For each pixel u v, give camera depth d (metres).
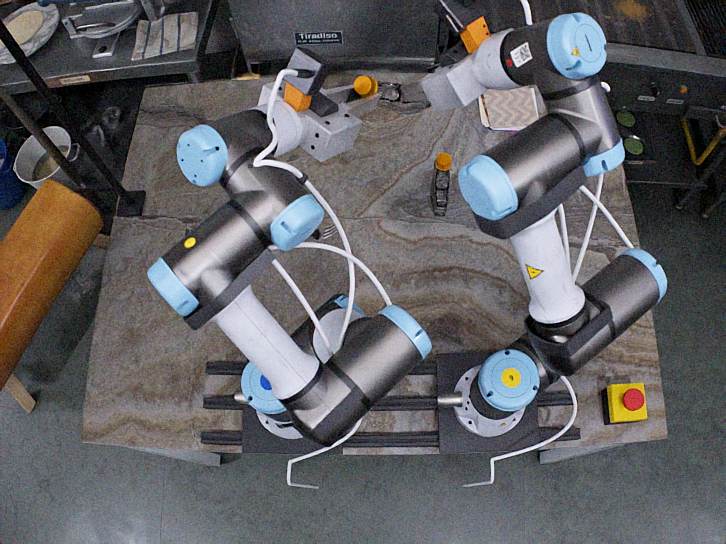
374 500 1.742
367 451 0.991
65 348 1.951
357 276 1.116
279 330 0.588
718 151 1.732
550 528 1.687
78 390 1.891
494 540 1.681
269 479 1.773
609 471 1.746
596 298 0.606
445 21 0.586
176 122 1.274
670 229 2.070
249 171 0.558
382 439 0.979
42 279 1.702
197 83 1.318
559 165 0.511
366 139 1.237
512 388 0.796
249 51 1.464
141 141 1.258
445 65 0.633
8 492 1.745
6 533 1.687
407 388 1.032
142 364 1.059
